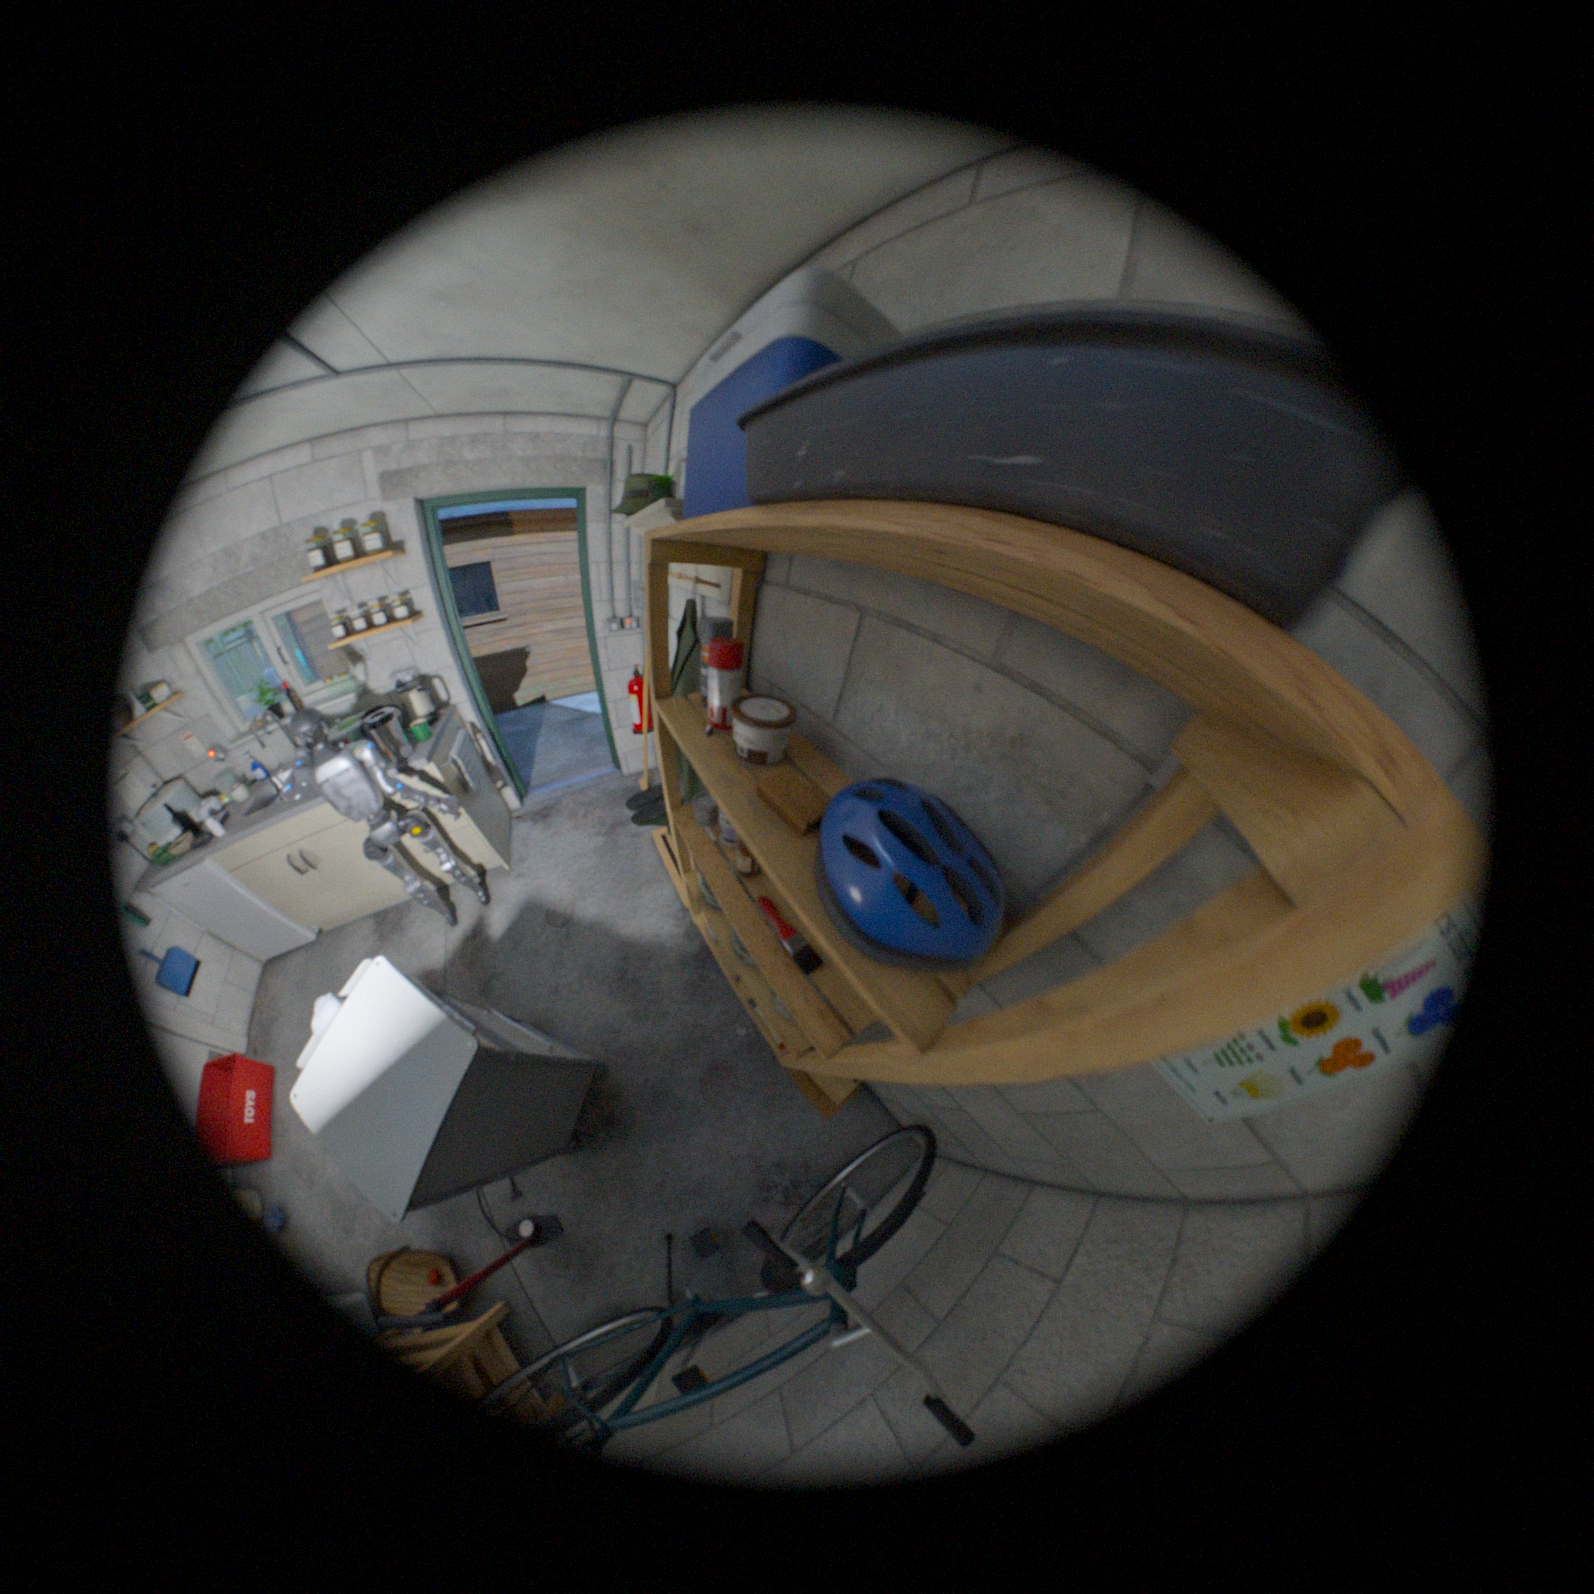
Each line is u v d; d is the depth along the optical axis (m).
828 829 0.335
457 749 0.991
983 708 0.331
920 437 0.071
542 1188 0.428
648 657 0.580
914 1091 0.722
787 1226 0.497
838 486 0.111
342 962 0.557
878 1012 0.260
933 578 0.261
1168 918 0.195
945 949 0.245
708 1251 0.393
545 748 2.252
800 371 0.130
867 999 0.270
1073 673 0.235
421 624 0.764
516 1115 0.386
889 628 0.397
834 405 0.084
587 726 2.620
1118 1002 0.088
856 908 0.282
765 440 0.124
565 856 1.570
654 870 1.671
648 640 0.545
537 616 2.245
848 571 0.412
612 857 1.660
